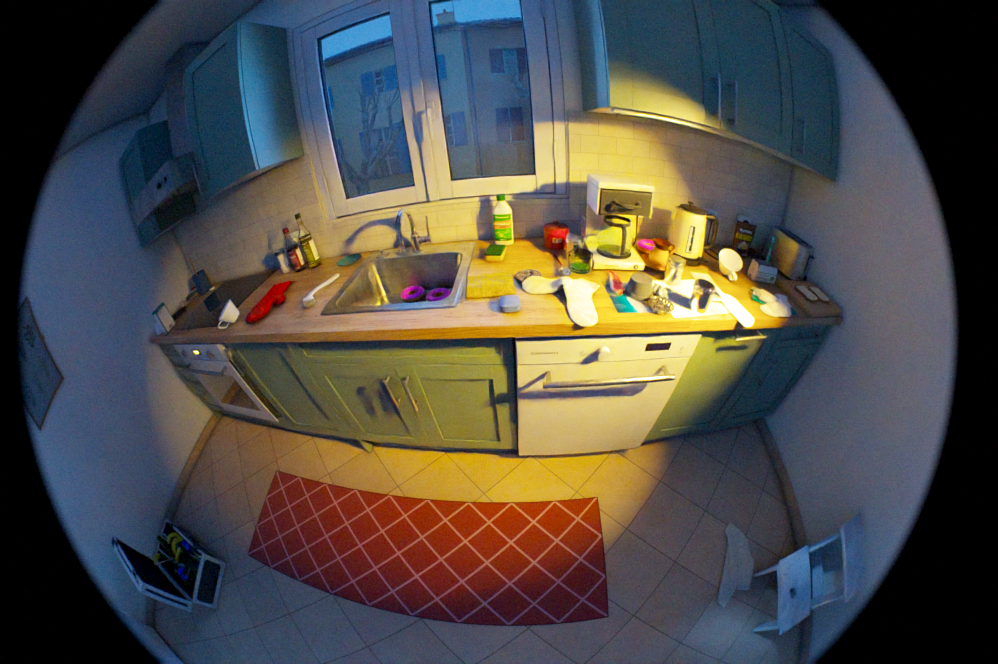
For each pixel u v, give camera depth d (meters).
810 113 0.349
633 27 0.414
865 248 0.393
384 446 1.470
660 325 0.714
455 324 0.775
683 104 0.542
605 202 0.789
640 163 0.948
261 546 0.916
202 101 0.477
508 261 1.044
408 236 1.243
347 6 0.526
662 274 0.901
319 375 1.019
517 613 0.765
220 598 0.561
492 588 0.866
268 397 1.199
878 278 0.340
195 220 1.124
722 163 0.858
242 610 0.565
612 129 0.876
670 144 0.867
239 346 0.963
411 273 1.225
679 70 0.474
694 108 0.540
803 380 0.865
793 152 0.497
